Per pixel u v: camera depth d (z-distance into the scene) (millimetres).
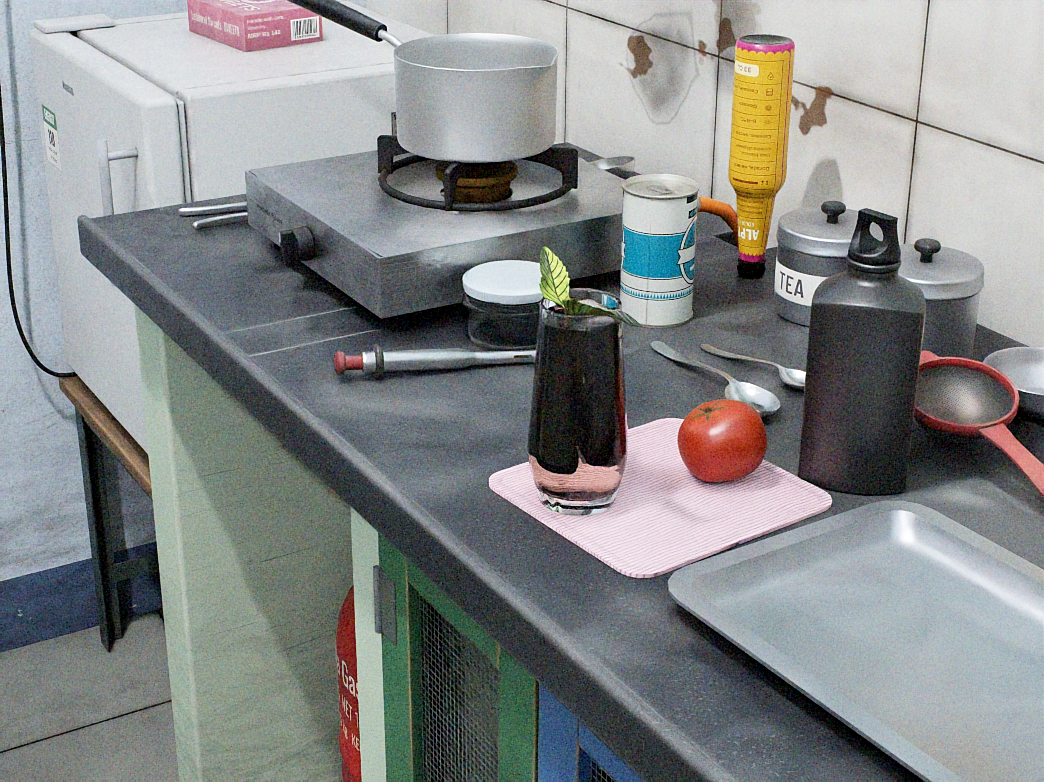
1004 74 1443
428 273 1475
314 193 1609
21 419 2435
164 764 2300
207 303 1560
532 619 1052
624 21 1918
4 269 2344
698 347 1469
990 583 1093
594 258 1563
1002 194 1474
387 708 1381
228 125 1895
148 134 1852
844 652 1025
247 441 1884
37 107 2287
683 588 1057
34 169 2316
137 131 1868
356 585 1440
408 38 2132
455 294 1497
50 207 2263
